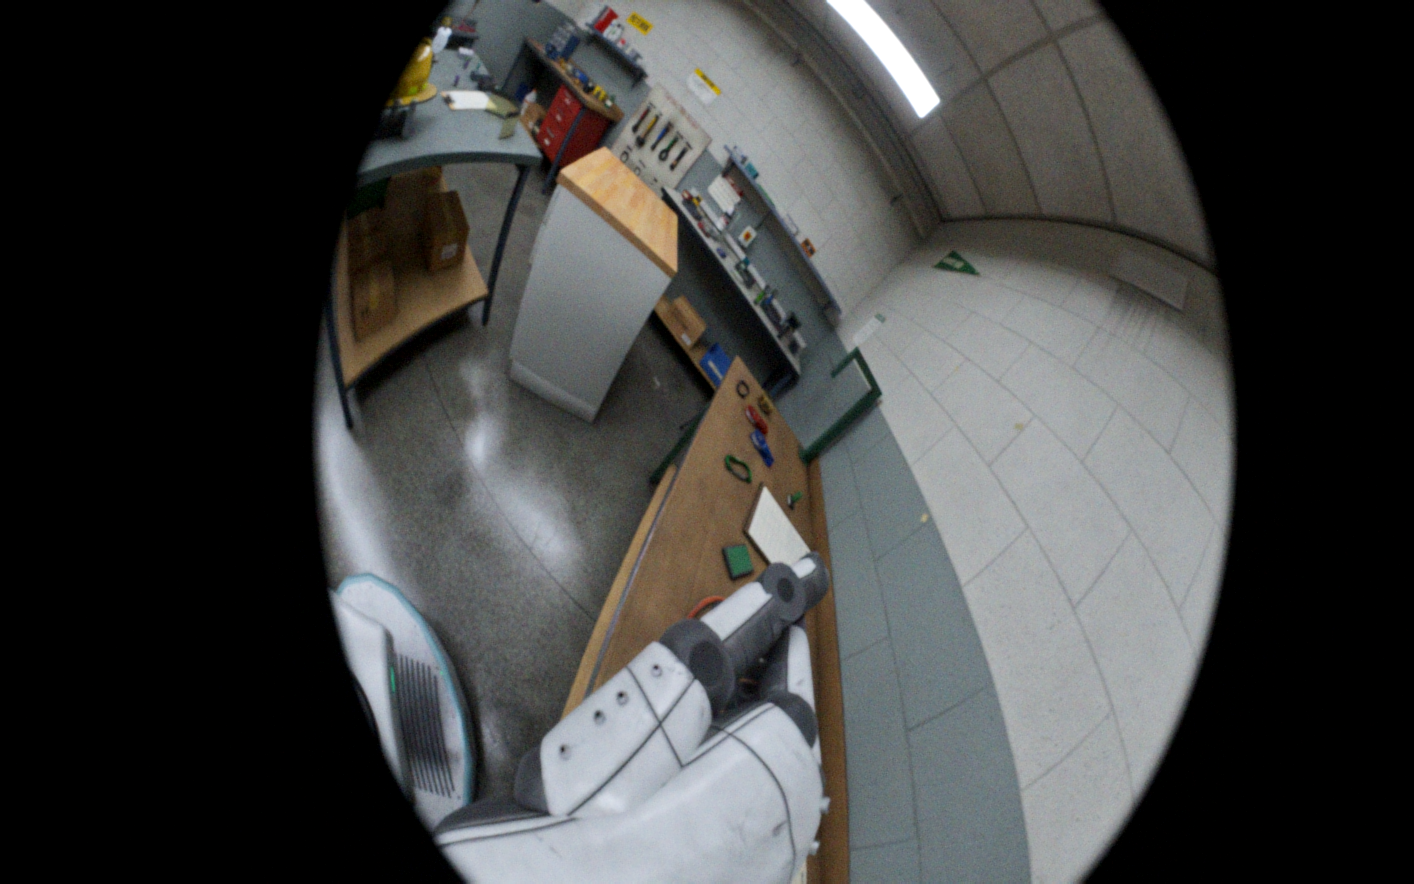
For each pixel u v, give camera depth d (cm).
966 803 20.9
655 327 246.6
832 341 241.1
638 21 123.7
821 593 13.2
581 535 105.8
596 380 123.5
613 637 32.0
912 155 183.5
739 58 158.6
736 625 9.1
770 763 5.3
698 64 159.8
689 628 8.1
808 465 142.3
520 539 76.9
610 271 94.0
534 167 155.3
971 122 95.2
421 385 43.7
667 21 130.6
